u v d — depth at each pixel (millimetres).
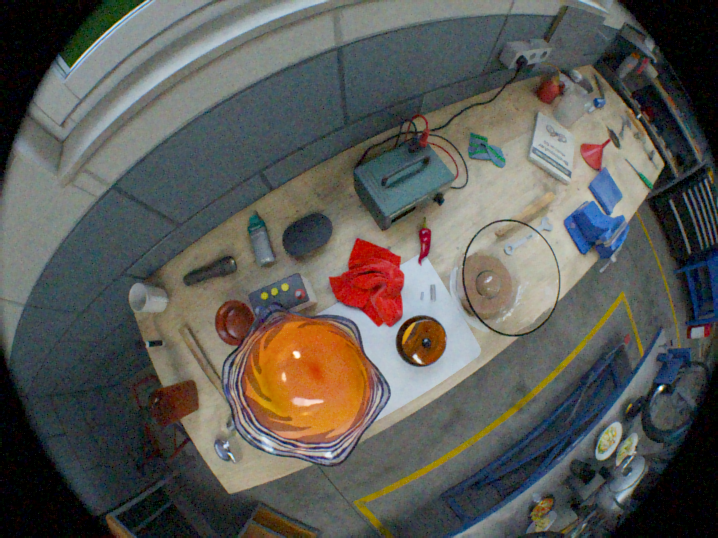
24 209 201
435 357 562
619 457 845
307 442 477
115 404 1265
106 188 352
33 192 205
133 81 260
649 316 1479
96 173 308
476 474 1309
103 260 485
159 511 964
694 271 1323
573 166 738
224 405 613
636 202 716
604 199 701
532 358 1470
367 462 1370
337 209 709
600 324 1491
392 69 523
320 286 671
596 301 1525
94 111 256
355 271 641
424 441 1391
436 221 700
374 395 481
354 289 658
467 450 1369
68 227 332
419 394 615
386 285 618
